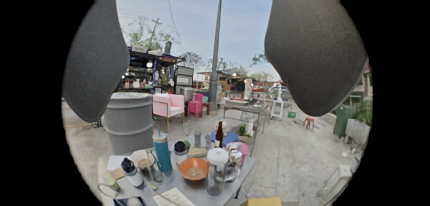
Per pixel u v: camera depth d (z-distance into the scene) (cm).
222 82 640.8
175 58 304.8
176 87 326.0
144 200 14.6
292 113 344.2
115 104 47.9
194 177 35.8
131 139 57.7
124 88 160.3
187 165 41.7
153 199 17.4
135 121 62.6
